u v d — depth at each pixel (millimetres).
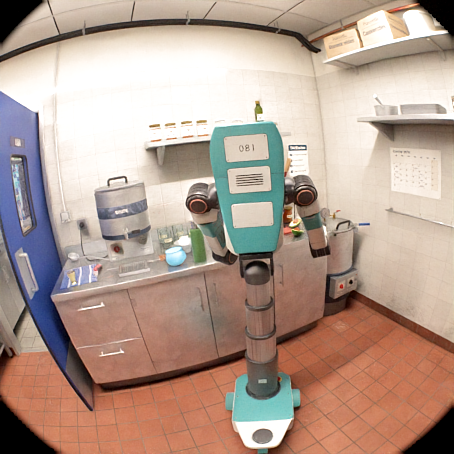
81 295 1231
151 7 1340
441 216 1371
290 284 1757
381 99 1623
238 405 1154
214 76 1883
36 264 1230
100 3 1076
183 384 1574
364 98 1778
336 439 951
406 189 1634
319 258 1812
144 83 1698
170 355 1524
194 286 1489
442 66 999
